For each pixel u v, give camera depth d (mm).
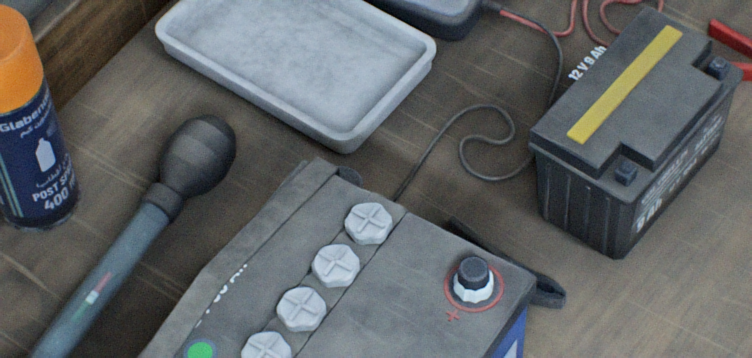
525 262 1303
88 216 1347
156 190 1311
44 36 1345
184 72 1431
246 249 1054
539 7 1456
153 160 1377
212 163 1324
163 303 1296
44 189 1304
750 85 1395
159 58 1441
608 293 1283
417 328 1039
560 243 1312
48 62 1366
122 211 1348
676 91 1261
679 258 1299
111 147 1387
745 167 1347
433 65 1423
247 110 1403
